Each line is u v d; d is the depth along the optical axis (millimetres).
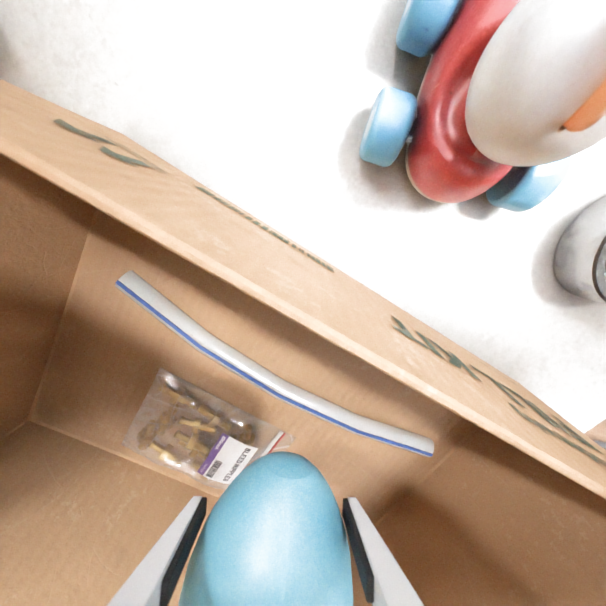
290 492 87
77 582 158
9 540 158
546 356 186
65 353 188
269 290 61
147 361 189
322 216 158
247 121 142
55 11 130
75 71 137
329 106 139
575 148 82
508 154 89
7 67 137
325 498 93
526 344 184
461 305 175
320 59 133
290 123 142
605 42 65
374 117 118
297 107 140
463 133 113
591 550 130
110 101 140
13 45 134
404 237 161
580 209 155
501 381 148
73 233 149
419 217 157
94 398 201
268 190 153
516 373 191
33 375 184
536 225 158
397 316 136
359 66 134
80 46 134
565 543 138
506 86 77
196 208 91
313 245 163
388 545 221
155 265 166
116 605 64
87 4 129
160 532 193
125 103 141
